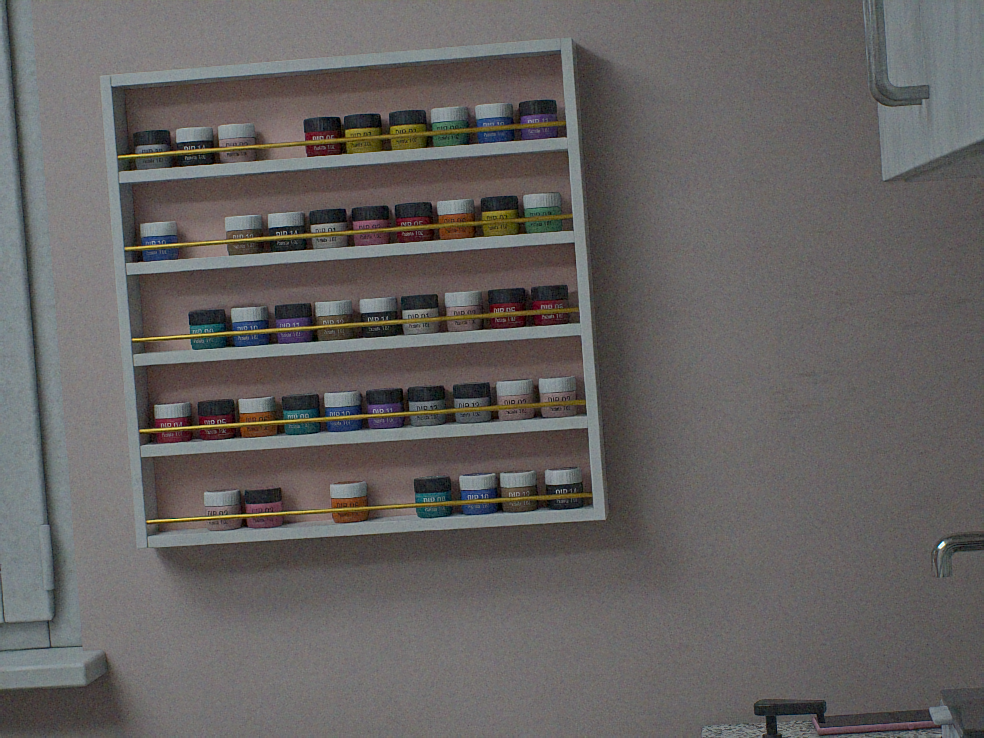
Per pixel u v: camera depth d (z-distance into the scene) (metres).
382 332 2.929
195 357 2.940
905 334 2.926
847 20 2.914
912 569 2.939
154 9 2.994
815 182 2.927
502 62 2.947
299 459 2.995
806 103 2.924
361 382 2.983
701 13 2.930
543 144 2.887
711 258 2.943
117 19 2.999
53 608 3.064
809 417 2.942
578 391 2.958
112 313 3.017
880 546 2.941
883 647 2.947
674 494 2.962
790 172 2.929
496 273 2.960
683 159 2.941
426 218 2.923
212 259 2.932
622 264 2.954
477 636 2.994
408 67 2.958
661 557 2.967
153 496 3.001
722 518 2.958
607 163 2.950
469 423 2.924
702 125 2.937
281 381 2.992
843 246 2.928
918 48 1.766
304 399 2.943
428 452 2.979
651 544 2.967
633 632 2.975
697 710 2.972
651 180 2.946
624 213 2.951
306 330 2.928
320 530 2.936
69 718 3.048
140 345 2.987
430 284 2.969
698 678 2.970
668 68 2.937
